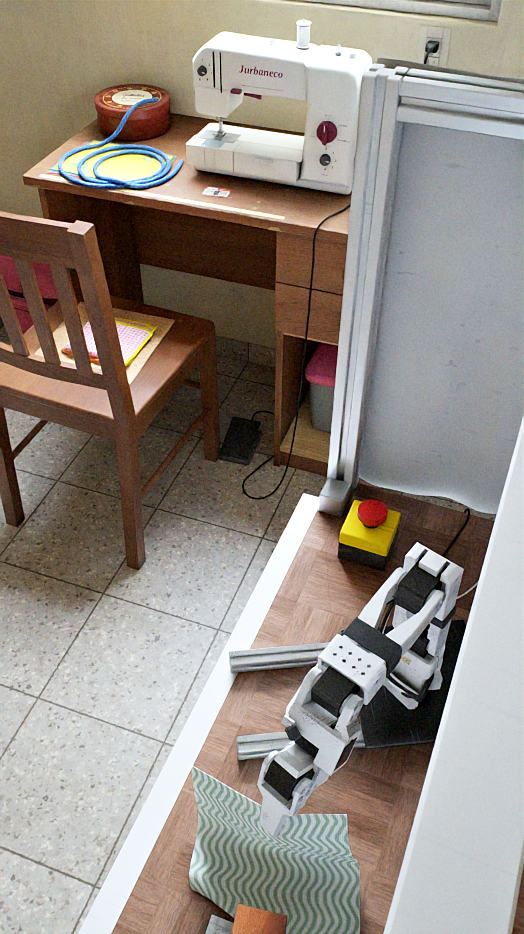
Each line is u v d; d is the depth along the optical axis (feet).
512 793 0.924
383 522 3.643
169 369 6.216
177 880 2.777
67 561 6.772
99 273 4.859
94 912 2.714
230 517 7.129
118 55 7.029
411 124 2.943
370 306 3.285
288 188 6.145
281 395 6.996
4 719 5.750
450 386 3.594
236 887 2.737
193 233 7.818
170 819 2.925
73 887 4.957
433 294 3.320
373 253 3.128
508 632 1.079
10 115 7.795
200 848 2.848
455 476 3.960
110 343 5.216
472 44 6.024
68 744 5.617
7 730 5.690
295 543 3.865
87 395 5.990
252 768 3.062
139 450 7.739
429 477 3.990
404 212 3.161
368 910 2.712
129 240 8.024
